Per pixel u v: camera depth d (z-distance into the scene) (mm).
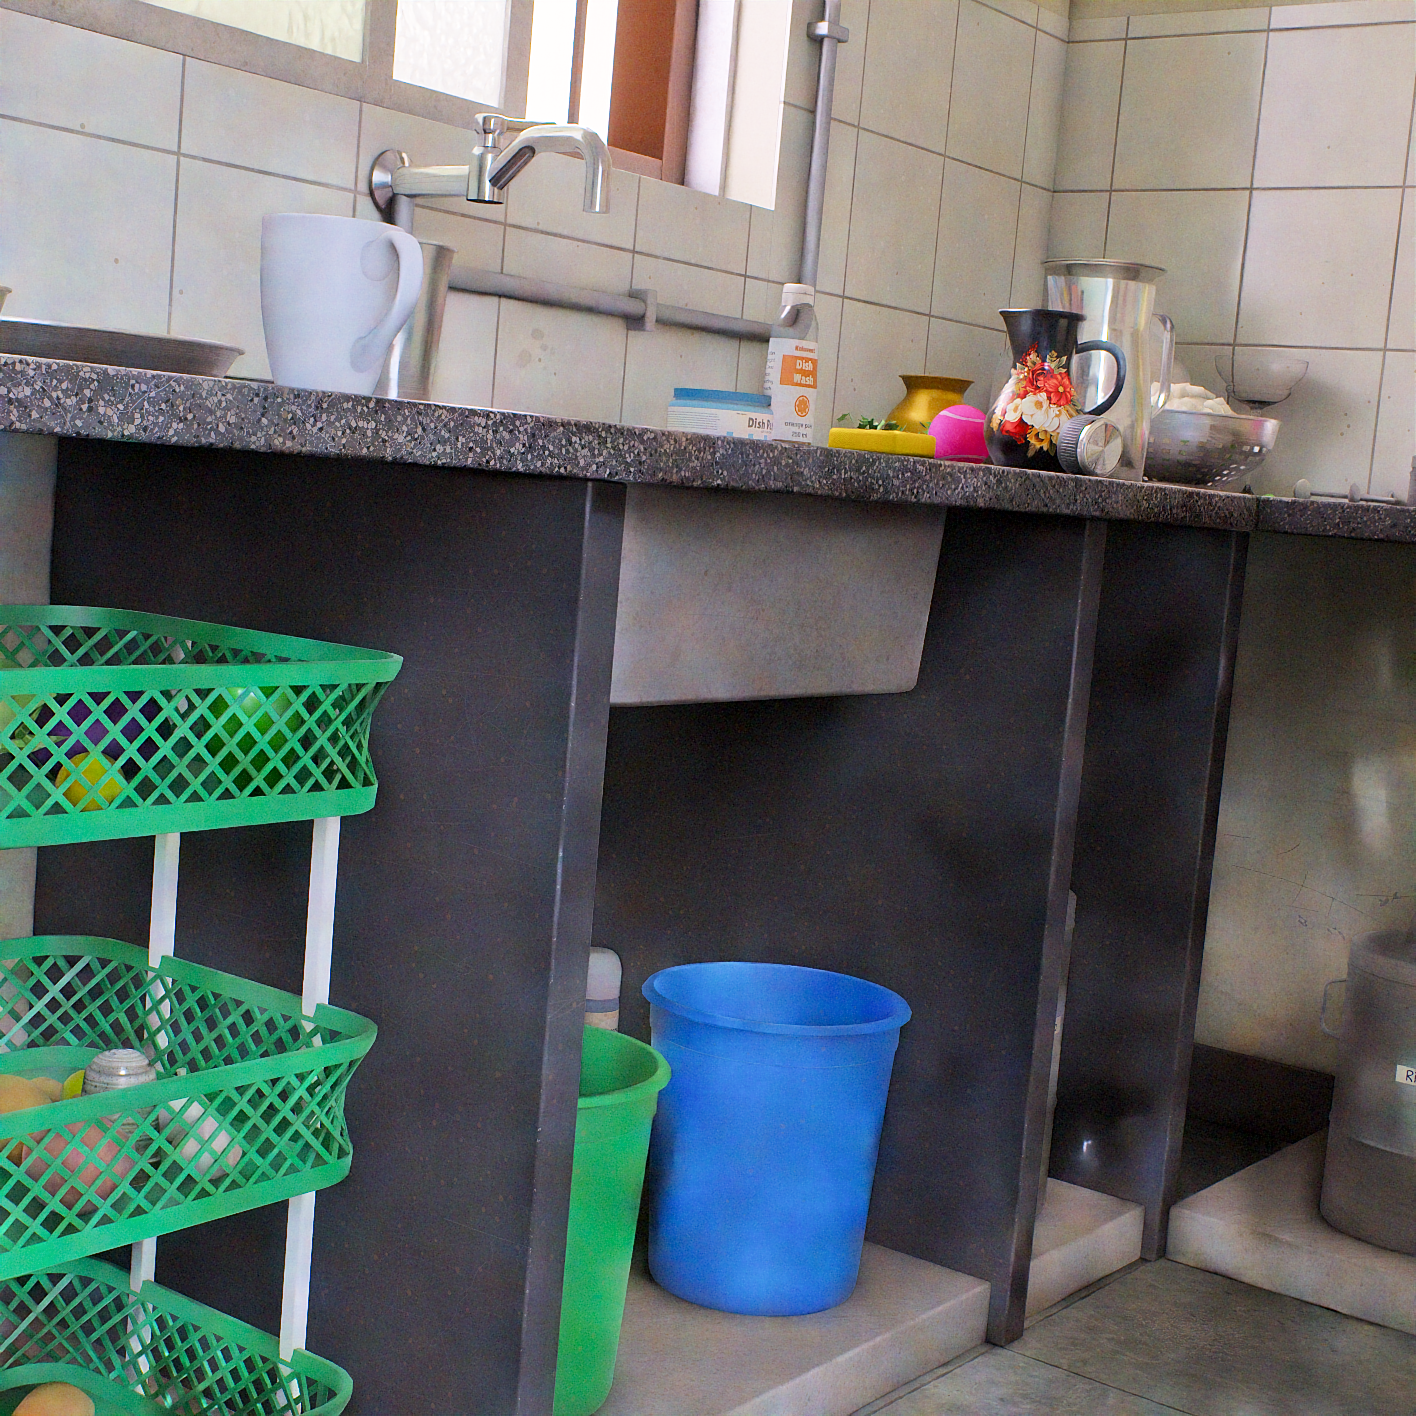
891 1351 1892
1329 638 2736
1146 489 1957
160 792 1228
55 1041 1582
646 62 2484
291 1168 1406
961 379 2516
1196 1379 1991
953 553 2030
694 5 2481
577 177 2172
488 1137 1460
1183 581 2246
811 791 2137
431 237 2021
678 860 2242
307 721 1307
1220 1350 2066
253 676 1261
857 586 1788
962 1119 2045
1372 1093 2224
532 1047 1433
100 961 1709
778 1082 1857
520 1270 1446
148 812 1224
